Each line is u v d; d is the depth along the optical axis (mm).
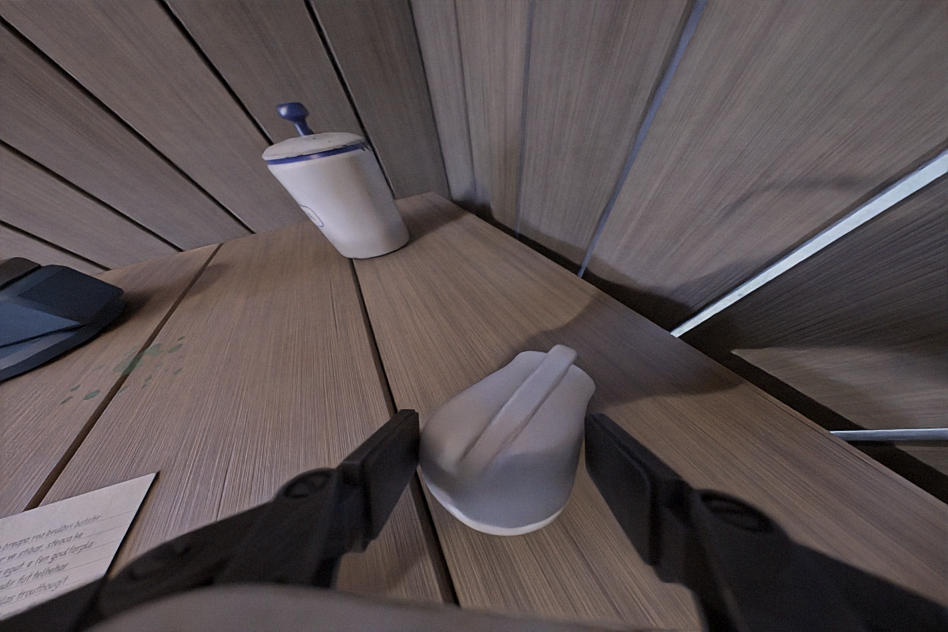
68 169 299
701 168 139
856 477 94
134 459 134
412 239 310
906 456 125
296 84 317
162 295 278
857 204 100
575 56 166
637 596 79
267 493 114
